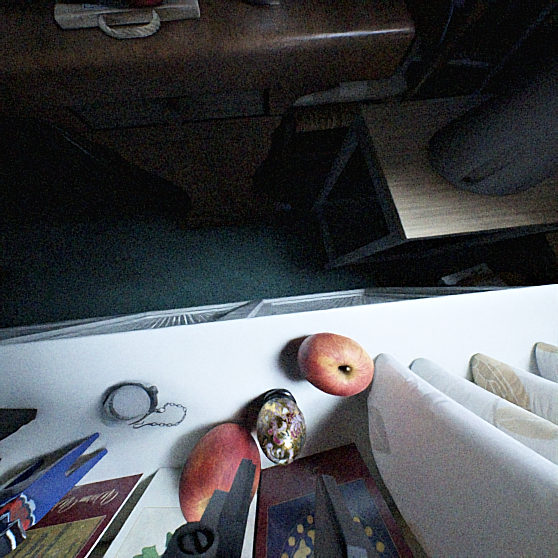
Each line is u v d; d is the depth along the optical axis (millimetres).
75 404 210
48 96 285
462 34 396
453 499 96
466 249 966
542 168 310
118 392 196
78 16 237
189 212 811
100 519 159
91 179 1048
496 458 94
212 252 964
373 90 534
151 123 378
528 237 979
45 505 148
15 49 242
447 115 412
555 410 151
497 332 225
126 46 245
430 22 472
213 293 923
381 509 142
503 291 235
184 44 248
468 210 367
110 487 187
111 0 240
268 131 429
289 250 966
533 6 1028
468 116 334
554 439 110
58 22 240
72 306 911
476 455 100
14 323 895
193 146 458
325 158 1073
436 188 376
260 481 196
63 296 920
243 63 270
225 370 217
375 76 307
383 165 387
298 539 137
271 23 250
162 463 199
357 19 252
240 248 968
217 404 210
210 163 524
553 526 71
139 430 205
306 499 161
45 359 219
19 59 244
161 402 210
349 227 990
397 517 183
